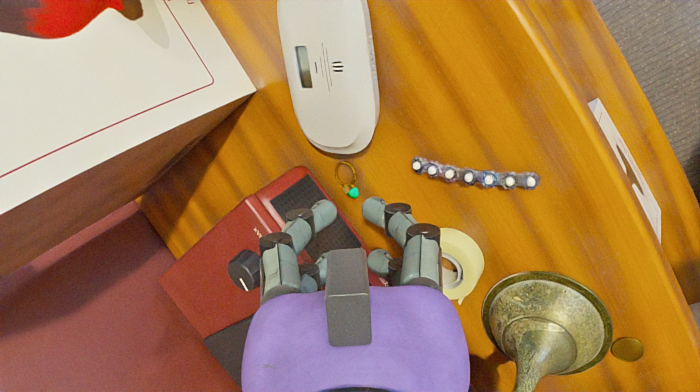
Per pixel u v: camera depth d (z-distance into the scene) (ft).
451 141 1.092
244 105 1.381
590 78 2.498
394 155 1.193
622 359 1.101
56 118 0.907
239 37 1.270
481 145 1.056
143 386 1.803
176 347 1.957
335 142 1.142
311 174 1.313
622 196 0.936
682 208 2.527
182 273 1.478
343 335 0.510
